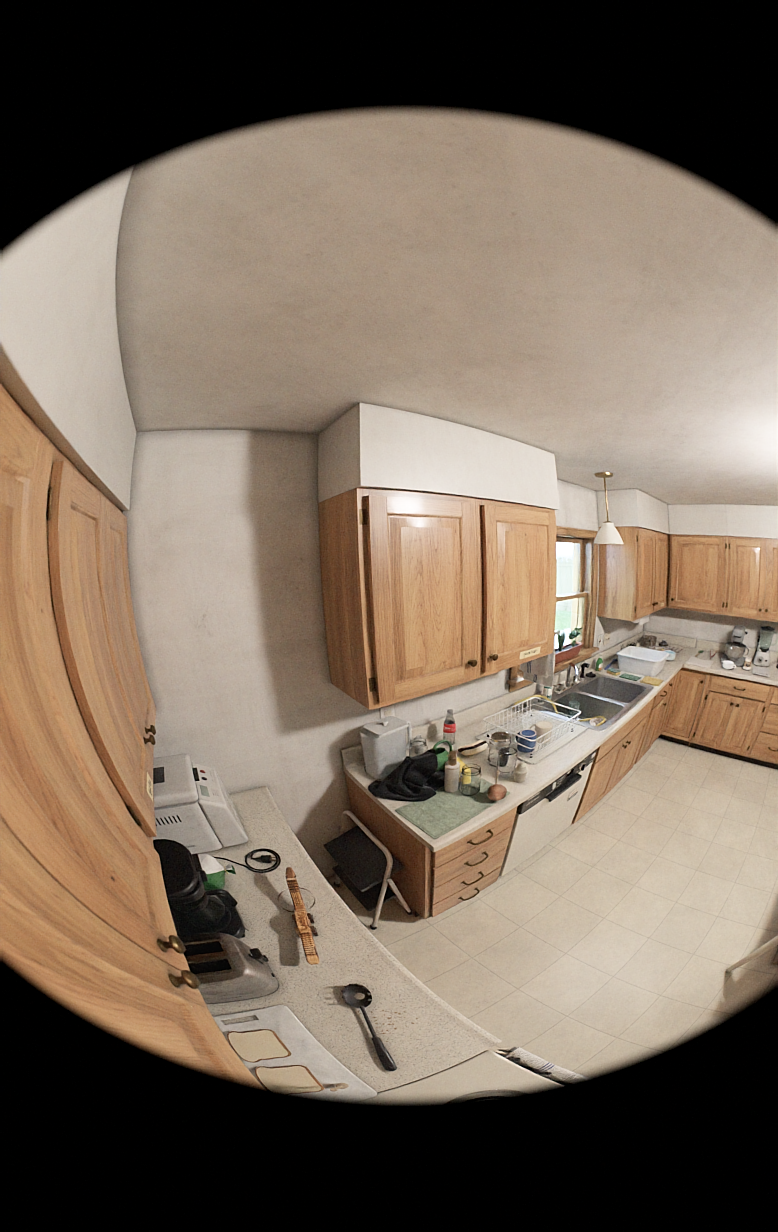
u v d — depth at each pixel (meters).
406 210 0.177
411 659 1.143
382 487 0.999
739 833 1.131
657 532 2.438
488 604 1.305
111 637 0.582
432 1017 0.244
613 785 1.927
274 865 0.780
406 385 0.804
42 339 0.112
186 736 1.047
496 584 1.315
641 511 2.125
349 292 0.381
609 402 0.796
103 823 0.243
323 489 1.175
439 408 0.978
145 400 0.630
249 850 0.836
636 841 1.453
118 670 0.591
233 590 1.108
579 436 1.157
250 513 1.101
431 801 1.158
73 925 0.065
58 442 0.276
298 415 0.969
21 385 0.124
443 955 0.873
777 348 0.239
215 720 1.108
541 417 1.005
